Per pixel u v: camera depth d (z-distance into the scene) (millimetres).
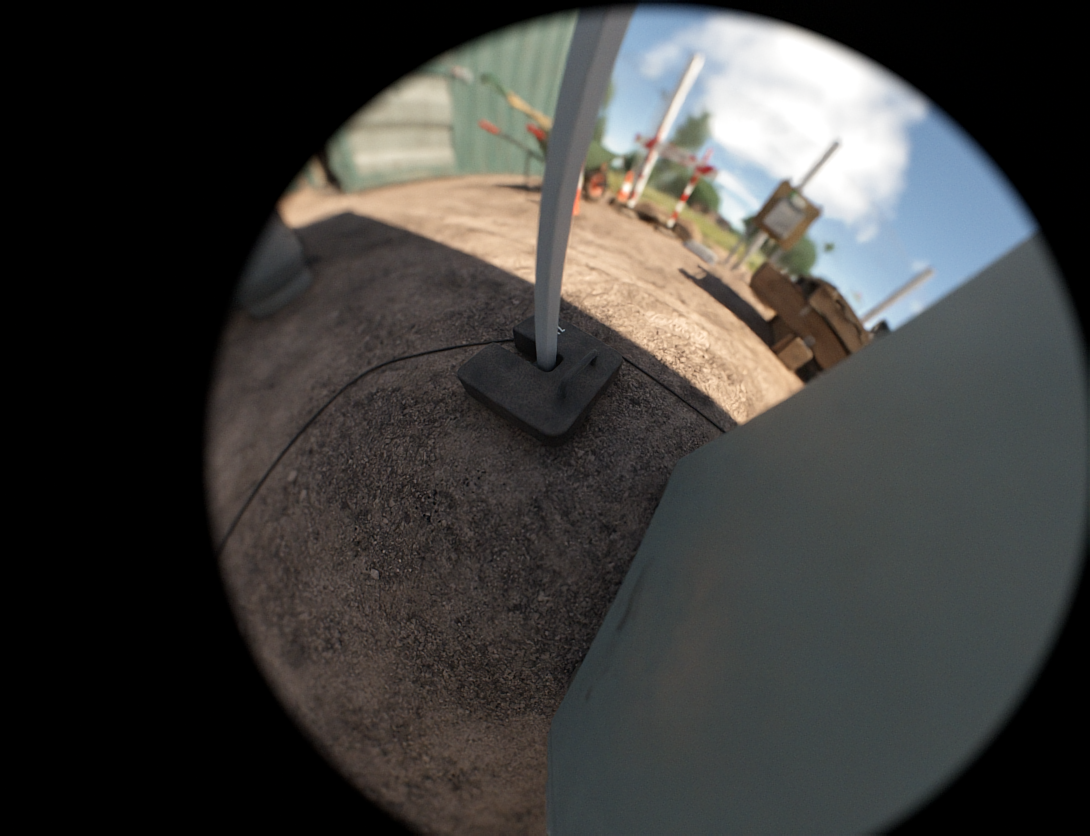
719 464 210
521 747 103
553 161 65
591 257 632
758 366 848
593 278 568
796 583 71
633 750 52
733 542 127
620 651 139
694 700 62
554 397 296
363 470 151
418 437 218
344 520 112
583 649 225
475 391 247
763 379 813
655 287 724
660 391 486
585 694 122
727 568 116
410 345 237
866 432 76
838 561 60
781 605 70
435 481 217
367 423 168
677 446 446
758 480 142
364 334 176
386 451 181
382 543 142
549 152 58
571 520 300
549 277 169
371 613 94
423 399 236
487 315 345
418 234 288
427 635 131
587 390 326
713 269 1457
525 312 396
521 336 311
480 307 341
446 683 110
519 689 156
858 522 61
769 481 130
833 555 64
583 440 357
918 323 53
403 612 125
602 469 354
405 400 216
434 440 232
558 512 295
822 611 53
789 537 91
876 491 59
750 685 52
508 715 126
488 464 268
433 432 234
